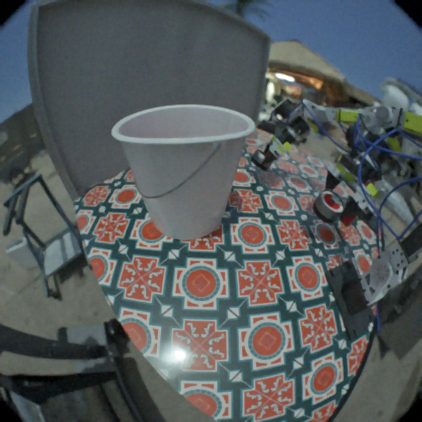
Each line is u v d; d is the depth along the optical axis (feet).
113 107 1.359
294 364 0.627
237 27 1.451
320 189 1.962
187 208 0.971
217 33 1.403
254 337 0.792
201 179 0.819
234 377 0.605
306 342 0.727
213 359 0.691
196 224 1.129
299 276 1.092
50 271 2.726
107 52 0.852
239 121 1.036
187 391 0.526
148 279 1.028
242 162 2.233
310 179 2.116
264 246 1.283
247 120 0.932
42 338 0.761
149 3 0.598
